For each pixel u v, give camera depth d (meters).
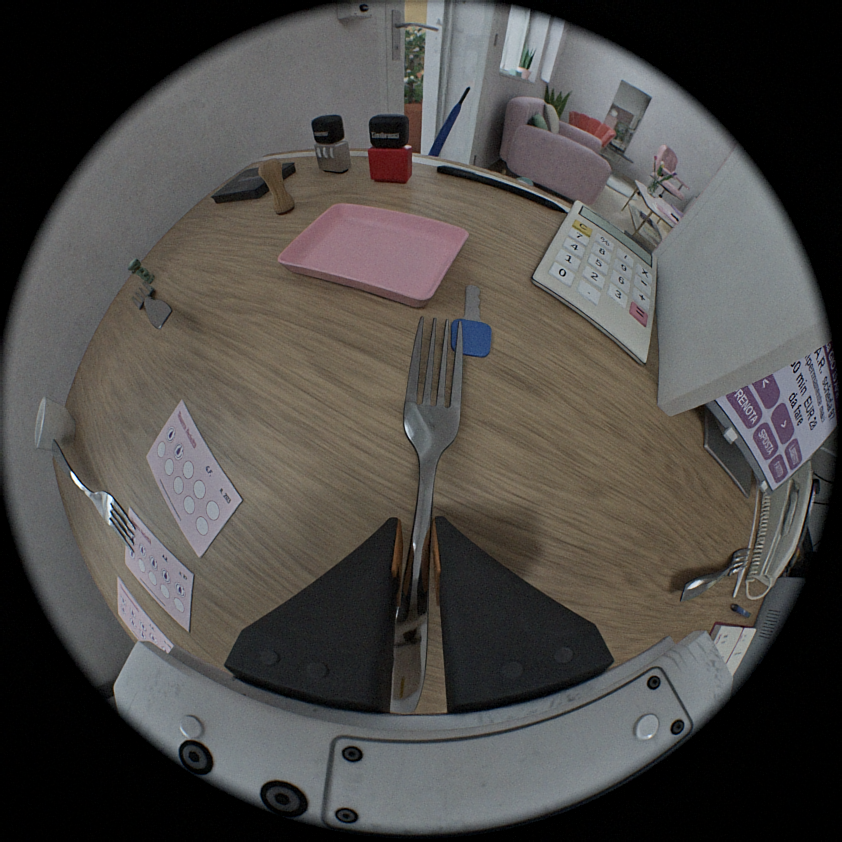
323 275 0.136
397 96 0.352
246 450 0.119
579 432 0.125
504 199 0.181
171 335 0.137
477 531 0.112
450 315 0.141
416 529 0.094
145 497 0.106
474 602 0.054
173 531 0.103
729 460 0.116
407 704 0.065
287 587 0.102
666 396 0.123
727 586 0.086
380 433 0.123
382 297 0.143
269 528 0.109
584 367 0.136
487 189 0.185
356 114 0.332
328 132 0.136
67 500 0.089
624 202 1.598
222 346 0.134
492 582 0.061
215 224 0.176
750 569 0.082
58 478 0.092
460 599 0.056
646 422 0.128
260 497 0.113
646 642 0.086
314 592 0.058
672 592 0.096
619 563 0.106
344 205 0.150
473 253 0.156
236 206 0.183
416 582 0.086
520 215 0.174
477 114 0.708
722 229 0.057
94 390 0.124
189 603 0.090
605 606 0.099
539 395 0.130
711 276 0.081
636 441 0.125
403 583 0.086
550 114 0.916
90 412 0.118
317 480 0.116
